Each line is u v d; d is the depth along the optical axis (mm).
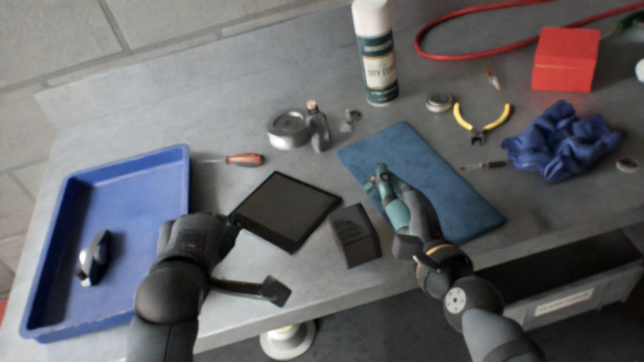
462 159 888
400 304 1497
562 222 757
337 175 921
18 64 1123
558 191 798
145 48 1160
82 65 1156
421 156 900
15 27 1072
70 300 830
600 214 753
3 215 1382
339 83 1126
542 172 802
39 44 1104
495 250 748
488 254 751
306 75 1176
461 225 774
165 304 463
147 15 1110
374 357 1399
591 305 1350
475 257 749
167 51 1174
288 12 1171
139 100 1215
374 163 908
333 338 1463
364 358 1402
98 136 1166
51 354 769
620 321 1336
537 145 822
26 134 1238
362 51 965
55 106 1182
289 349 1452
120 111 1224
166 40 1157
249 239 854
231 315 755
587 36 947
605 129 840
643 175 788
